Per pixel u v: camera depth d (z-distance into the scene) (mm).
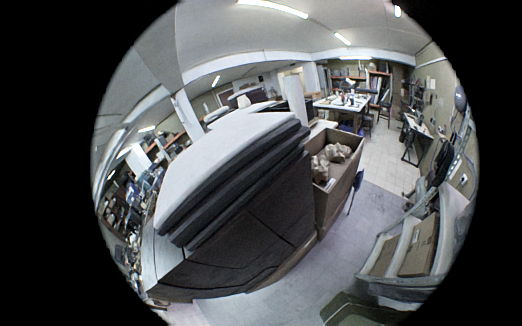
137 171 1384
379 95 3032
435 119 507
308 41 1736
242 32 829
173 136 2688
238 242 167
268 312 465
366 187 1377
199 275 114
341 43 1676
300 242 501
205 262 121
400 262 250
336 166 634
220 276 163
